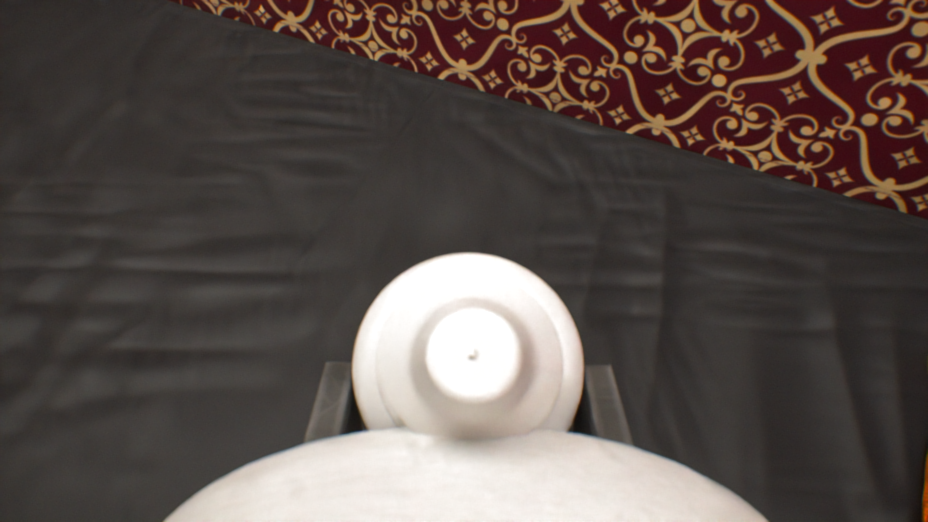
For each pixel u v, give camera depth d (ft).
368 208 1.172
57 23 1.510
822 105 1.132
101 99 1.343
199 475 0.863
